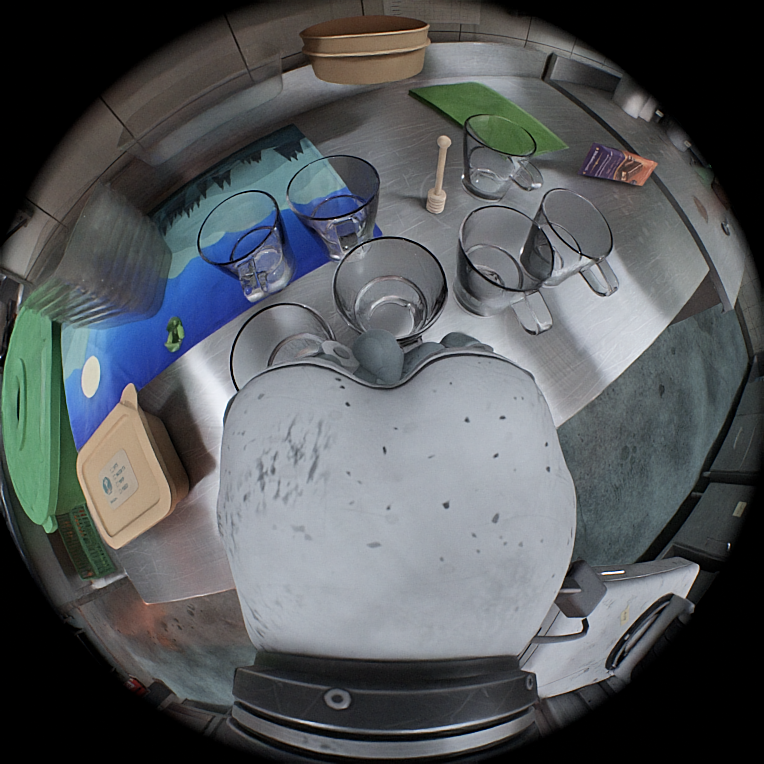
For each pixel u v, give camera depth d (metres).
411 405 0.053
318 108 0.355
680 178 0.313
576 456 1.086
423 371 0.056
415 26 0.155
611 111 0.347
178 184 0.352
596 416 1.101
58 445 0.366
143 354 0.312
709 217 0.295
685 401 1.058
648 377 1.099
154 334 0.314
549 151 0.317
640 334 0.278
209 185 0.342
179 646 1.028
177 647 1.027
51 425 0.348
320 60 0.175
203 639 1.041
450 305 0.296
